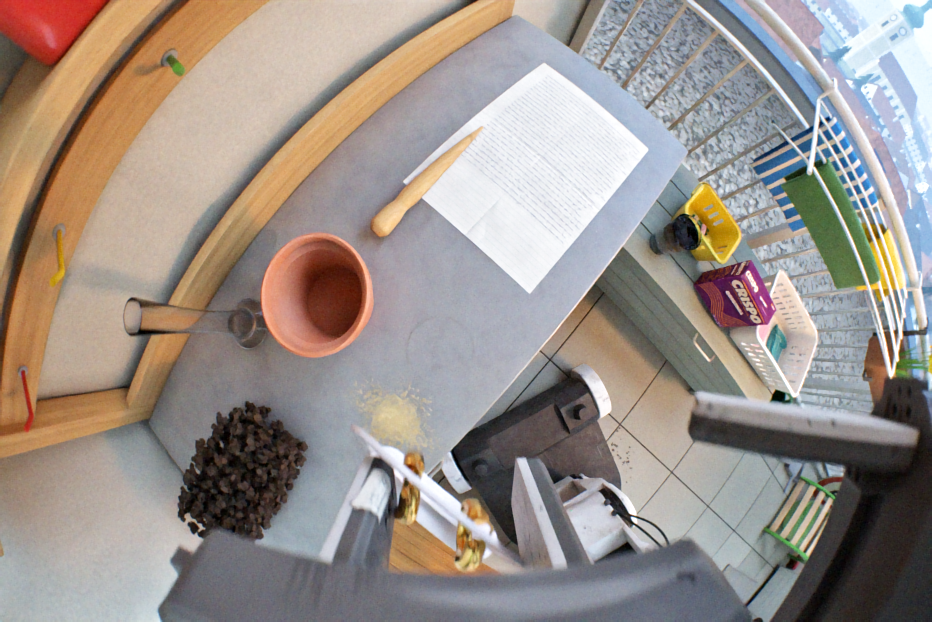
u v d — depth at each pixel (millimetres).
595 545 573
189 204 311
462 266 445
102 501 210
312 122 370
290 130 391
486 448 1072
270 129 355
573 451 1136
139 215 239
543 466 107
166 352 364
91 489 202
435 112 455
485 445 1080
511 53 473
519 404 1300
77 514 148
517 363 444
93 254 192
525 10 573
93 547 140
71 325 188
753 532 1371
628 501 665
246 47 221
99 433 288
